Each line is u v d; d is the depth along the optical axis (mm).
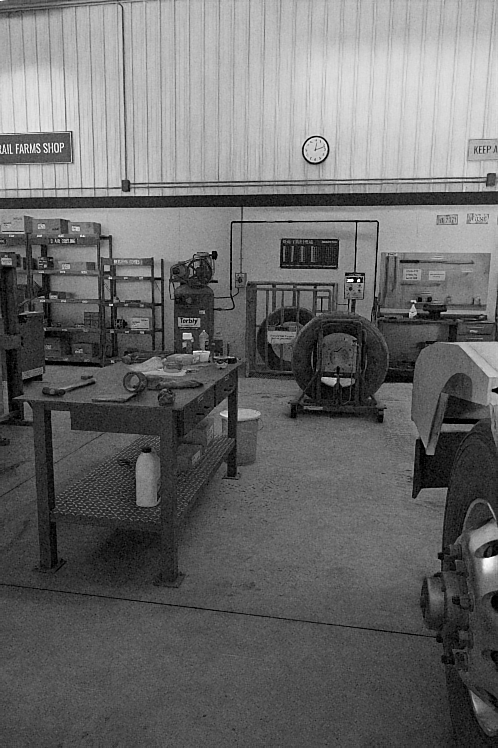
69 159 8790
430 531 3115
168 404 2392
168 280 8838
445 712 1798
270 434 5052
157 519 2528
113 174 8725
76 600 2394
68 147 8762
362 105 7914
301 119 8090
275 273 8515
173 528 2491
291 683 1918
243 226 8489
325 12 7789
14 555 2775
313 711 1794
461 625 1406
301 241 8367
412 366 8029
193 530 3083
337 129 8005
